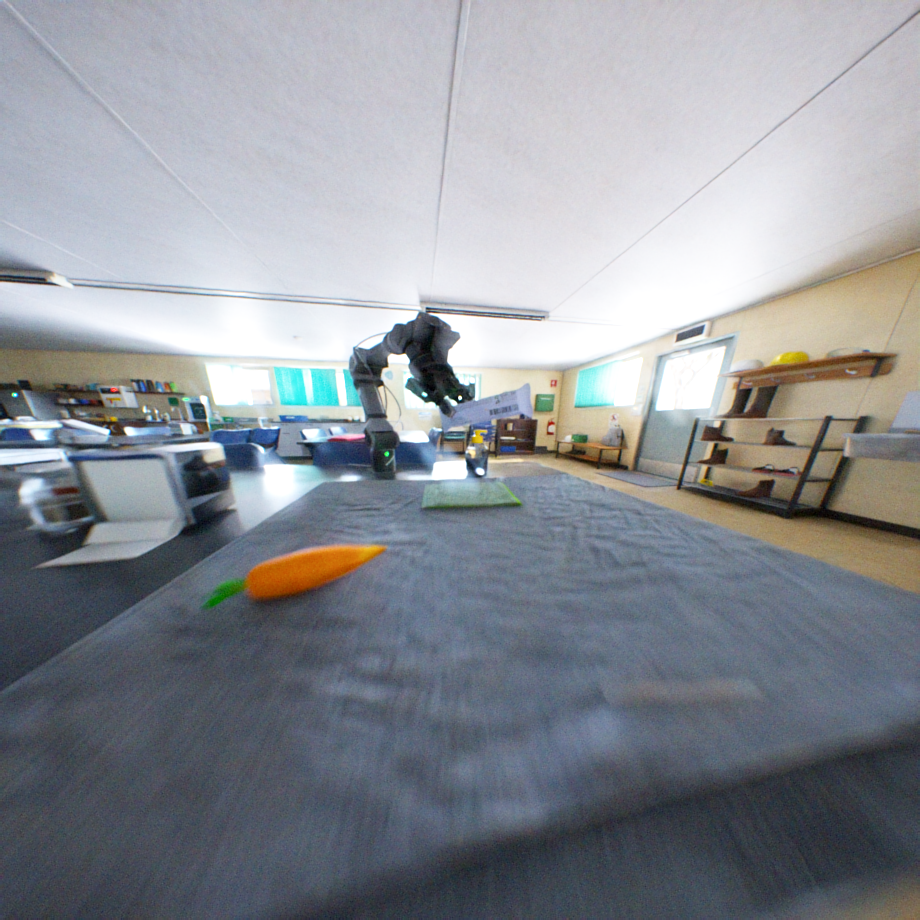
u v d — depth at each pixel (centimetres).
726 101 88.1
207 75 82.3
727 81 82.9
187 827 9.6
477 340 350.5
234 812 9.9
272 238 156.1
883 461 176.1
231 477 67.7
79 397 432.9
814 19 70.1
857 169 111.3
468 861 8.9
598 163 109.5
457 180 117.7
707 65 79.2
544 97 87.3
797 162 108.4
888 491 174.6
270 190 123.4
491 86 84.5
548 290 215.8
